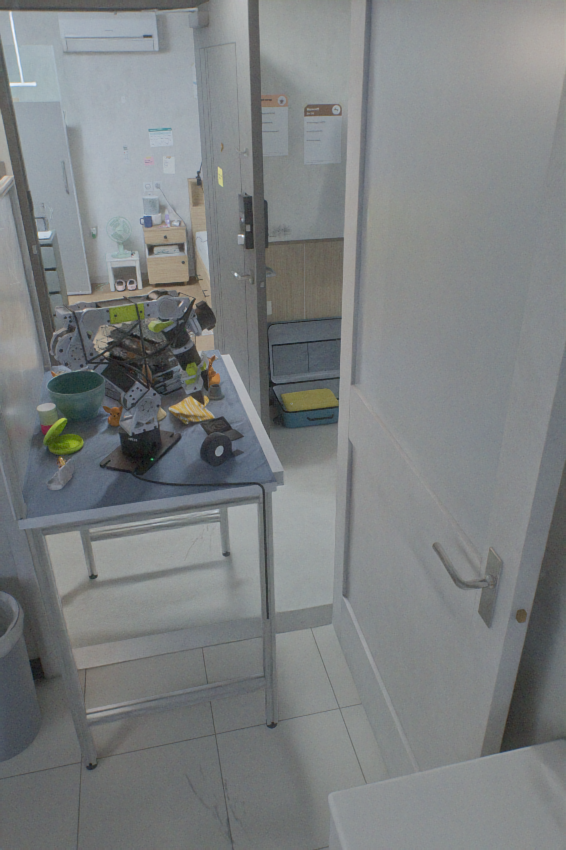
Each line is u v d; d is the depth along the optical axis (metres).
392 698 1.807
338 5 3.283
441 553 1.168
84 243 6.249
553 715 1.237
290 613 2.452
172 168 6.115
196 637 2.352
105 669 2.234
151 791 1.850
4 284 1.678
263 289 2.874
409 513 1.476
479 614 1.167
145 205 6.214
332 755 1.941
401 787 1.023
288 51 3.328
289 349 4.050
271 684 1.941
